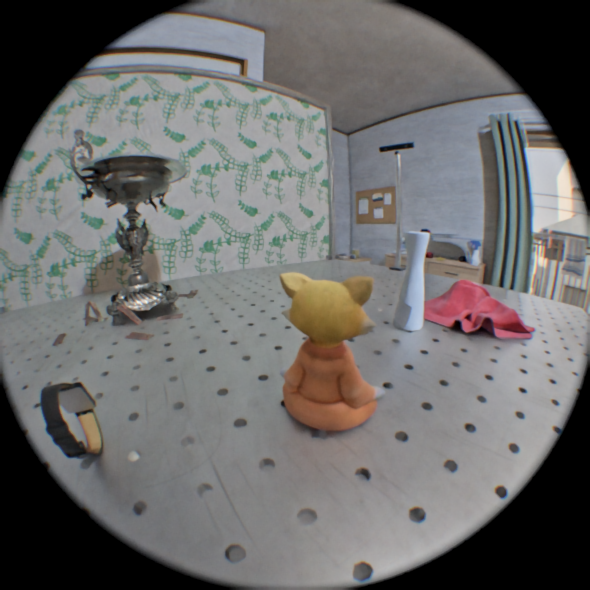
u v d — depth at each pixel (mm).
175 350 282
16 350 184
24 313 370
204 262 889
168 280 807
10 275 367
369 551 54
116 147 552
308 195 1126
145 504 77
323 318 122
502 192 1001
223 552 55
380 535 63
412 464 109
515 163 901
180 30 484
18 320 311
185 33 507
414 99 1347
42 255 462
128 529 50
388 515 75
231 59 702
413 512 77
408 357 251
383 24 571
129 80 464
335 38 775
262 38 726
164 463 111
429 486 87
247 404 187
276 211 1038
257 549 60
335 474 113
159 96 574
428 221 1824
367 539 62
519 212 943
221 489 99
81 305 478
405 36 624
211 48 621
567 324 226
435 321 346
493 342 246
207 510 82
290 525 77
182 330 349
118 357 245
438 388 184
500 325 275
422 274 310
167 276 807
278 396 200
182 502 83
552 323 251
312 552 59
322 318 122
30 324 302
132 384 195
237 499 93
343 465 120
